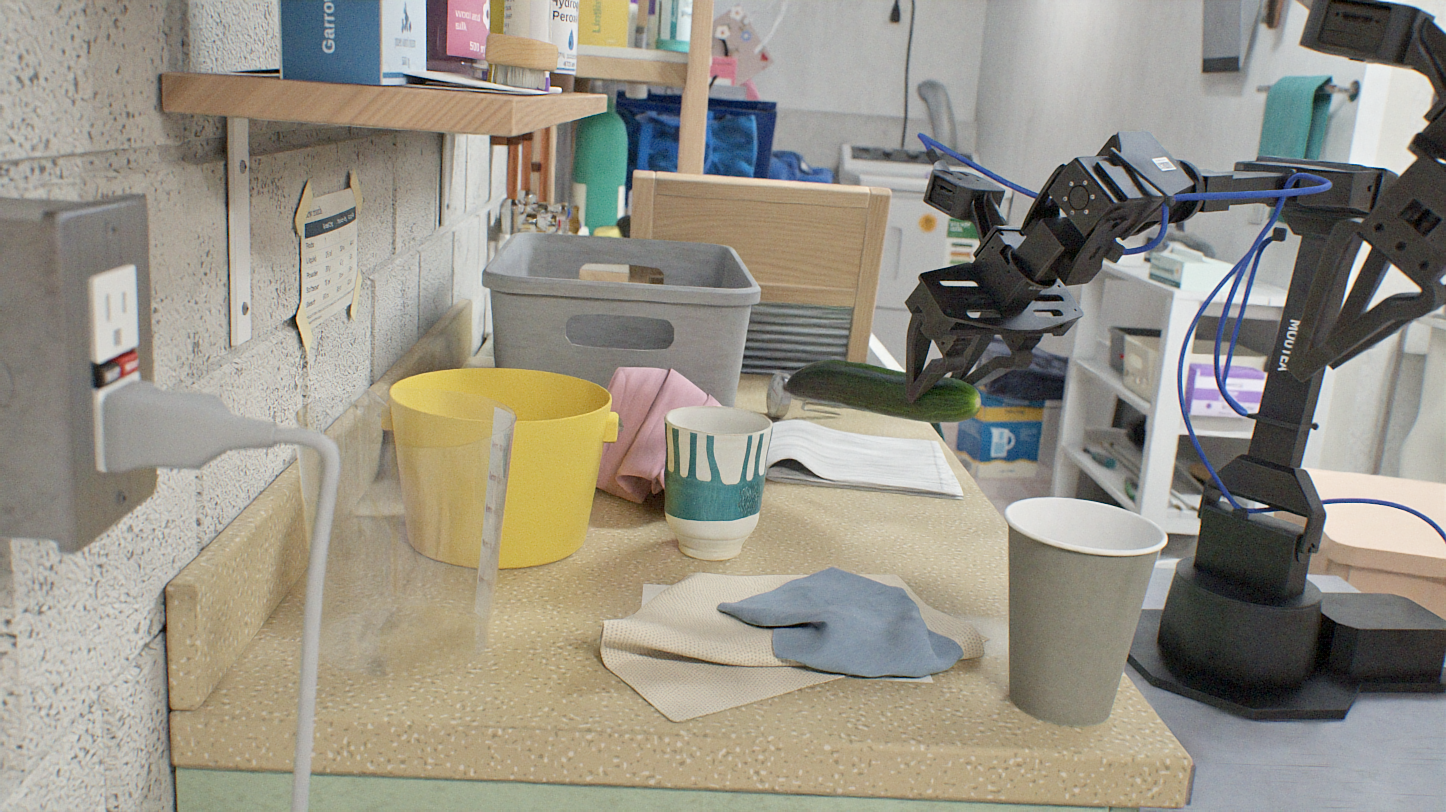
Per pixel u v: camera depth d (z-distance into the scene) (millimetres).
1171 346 2898
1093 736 686
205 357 670
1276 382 1087
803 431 1221
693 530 890
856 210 1476
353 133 975
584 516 893
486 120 596
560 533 869
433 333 1277
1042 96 5157
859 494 1084
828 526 995
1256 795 908
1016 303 901
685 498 885
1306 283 1072
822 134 6208
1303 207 974
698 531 889
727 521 886
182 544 650
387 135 1077
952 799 678
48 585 506
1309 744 991
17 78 462
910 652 738
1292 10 3108
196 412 428
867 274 1512
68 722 531
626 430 1030
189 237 637
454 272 1459
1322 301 563
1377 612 1134
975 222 916
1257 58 3279
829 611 759
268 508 742
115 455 427
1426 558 1698
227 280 696
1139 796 674
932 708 704
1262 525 1080
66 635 525
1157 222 901
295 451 852
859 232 1489
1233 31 3311
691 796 671
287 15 588
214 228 671
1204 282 2895
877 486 1097
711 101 3434
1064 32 4917
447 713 658
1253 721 1023
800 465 1137
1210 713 1031
